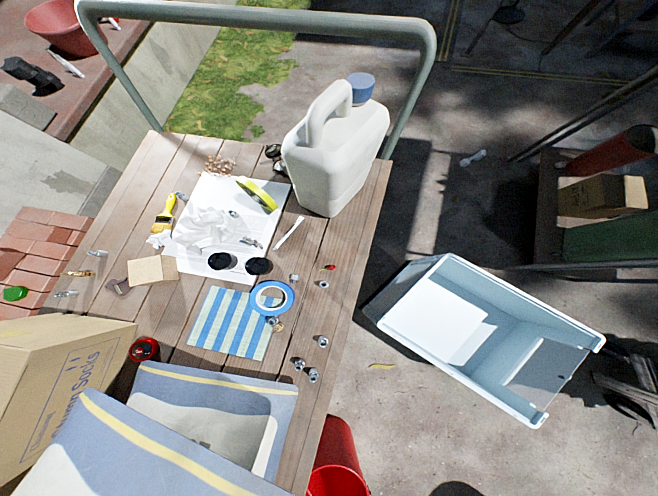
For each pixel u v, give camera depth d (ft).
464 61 4.995
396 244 3.927
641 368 2.795
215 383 1.180
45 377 0.950
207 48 5.417
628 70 4.720
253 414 1.077
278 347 1.328
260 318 1.371
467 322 3.210
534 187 4.098
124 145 4.214
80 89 3.413
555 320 2.464
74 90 3.413
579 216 3.302
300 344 1.328
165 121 4.904
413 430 3.178
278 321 1.340
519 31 5.163
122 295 1.439
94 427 0.748
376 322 2.448
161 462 0.696
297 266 1.456
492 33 5.185
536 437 3.091
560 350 3.365
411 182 4.241
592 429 3.087
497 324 3.185
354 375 3.402
